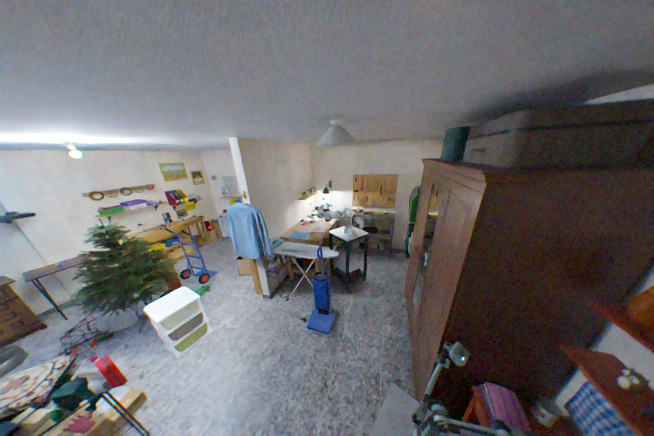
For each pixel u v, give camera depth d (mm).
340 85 593
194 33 321
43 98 600
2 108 683
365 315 2443
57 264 2567
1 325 2170
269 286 2735
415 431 863
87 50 357
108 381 1676
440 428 706
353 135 2258
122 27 300
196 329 2128
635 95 760
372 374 1790
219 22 298
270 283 2754
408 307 2287
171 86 546
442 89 674
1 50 346
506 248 796
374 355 1956
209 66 438
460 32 349
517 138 729
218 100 694
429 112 1074
